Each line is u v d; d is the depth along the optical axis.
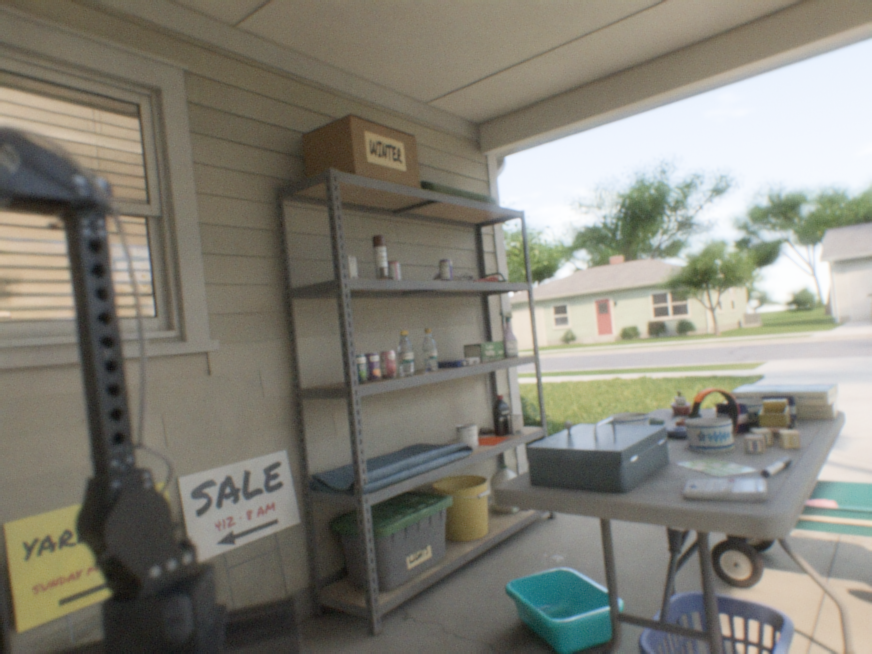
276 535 2.320
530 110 3.562
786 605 2.216
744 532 1.064
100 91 2.031
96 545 0.652
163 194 2.157
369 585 2.273
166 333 2.121
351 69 2.883
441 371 2.748
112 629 0.658
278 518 2.347
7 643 1.607
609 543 1.424
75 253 0.659
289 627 0.712
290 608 0.764
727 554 2.398
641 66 3.150
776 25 2.771
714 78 2.969
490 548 3.056
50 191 0.610
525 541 3.107
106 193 0.654
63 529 1.801
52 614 1.730
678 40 2.937
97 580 1.833
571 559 2.814
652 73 3.117
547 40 2.792
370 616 2.278
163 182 2.161
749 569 2.356
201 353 2.216
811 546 2.723
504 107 3.561
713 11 2.695
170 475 0.737
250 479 2.299
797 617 2.127
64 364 1.862
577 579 2.301
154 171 2.150
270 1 2.266
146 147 2.135
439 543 2.665
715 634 1.286
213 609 0.733
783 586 2.364
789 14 2.738
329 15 2.405
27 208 0.660
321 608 2.511
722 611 1.854
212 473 2.191
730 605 1.842
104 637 0.656
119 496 0.641
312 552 2.474
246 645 0.679
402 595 2.404
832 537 2.806
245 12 2.332
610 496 1.244
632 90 3.185
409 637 2.233
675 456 1.540
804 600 2.242
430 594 2.583
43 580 1.734
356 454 2.281
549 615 2.286
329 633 2.328
